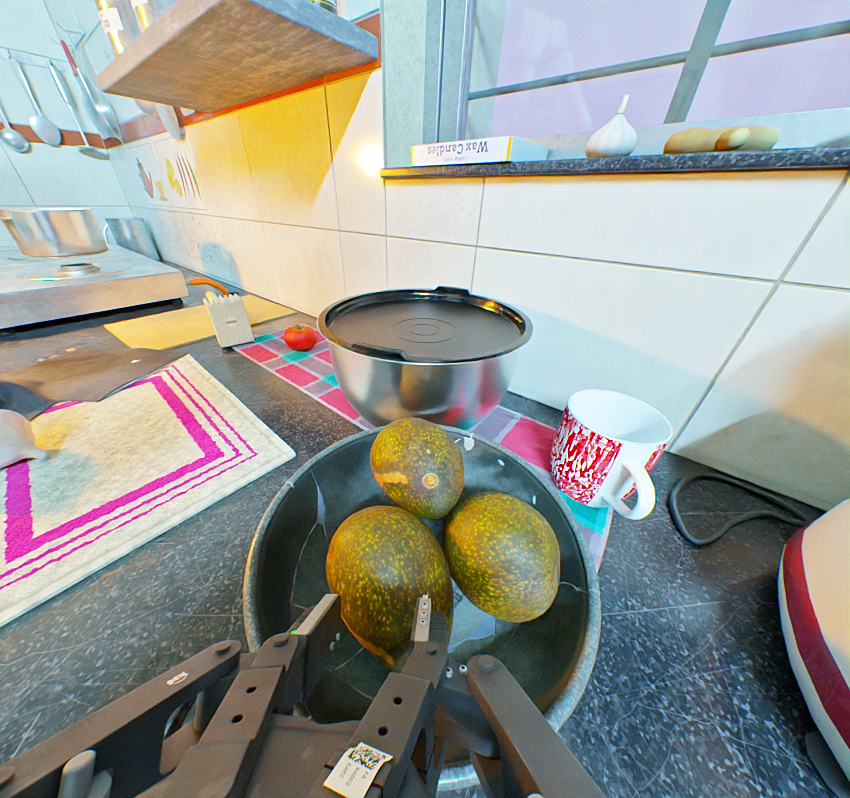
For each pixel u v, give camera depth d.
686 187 0.271
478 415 0.322
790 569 0.212
